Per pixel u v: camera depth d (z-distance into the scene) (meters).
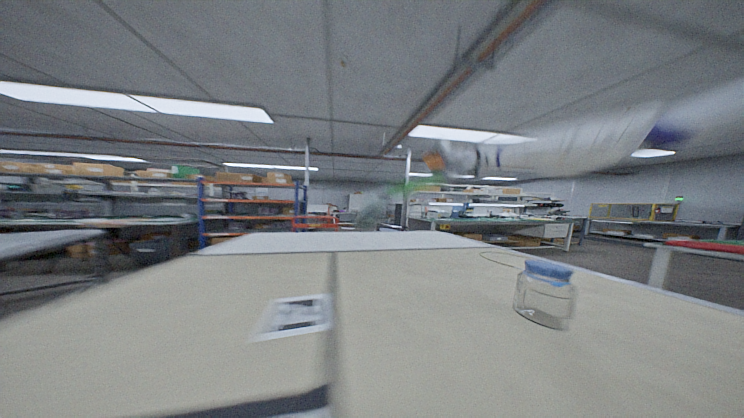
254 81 1.261
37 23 0.871
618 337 0.234
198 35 0.918
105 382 0.164
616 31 0.854
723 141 2.182
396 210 3.215
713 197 2.824
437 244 0.766
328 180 6.637
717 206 2.792
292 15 0.810
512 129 1.961
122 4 0.779
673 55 0.981
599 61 1.030
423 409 0.147
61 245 0.913
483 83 1.235
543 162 0.268
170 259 1.650
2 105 1.663
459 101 1.454
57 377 0.167
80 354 0.193
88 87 1.367
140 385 0.162
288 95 1.418
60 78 1.270
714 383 0.174
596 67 1.075
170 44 0.974
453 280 0.402
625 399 0.158
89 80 1.285
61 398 0.150
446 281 0.396
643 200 3.465
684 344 0.224
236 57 1.054
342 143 2.531
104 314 0.260
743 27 0.824
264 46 0.975
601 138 0.205
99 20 0.851
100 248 1.179
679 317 0.280
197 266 0.456
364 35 0.900
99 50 1.023
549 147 0.244
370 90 1.335
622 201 3.717
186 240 1.796
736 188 2.665
